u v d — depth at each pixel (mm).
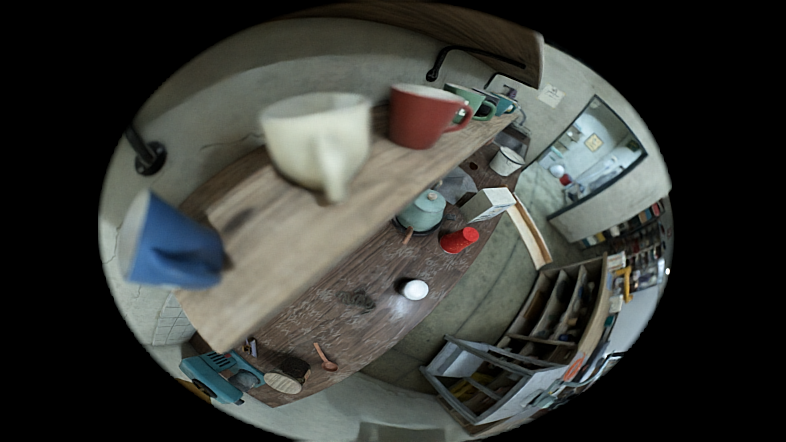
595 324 335
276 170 158
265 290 104
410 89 144
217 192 136
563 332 574
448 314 1186
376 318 386
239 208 132
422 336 1077
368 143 119
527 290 1340
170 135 50
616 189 696
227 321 82
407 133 168
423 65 199
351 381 648
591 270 808
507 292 1317
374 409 345
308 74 117
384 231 504
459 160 204
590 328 328
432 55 169
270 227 128
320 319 364
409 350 1005
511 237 1616
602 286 490
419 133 164
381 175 168
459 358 793
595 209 1105
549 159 2354
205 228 96
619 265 441
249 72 61
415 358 966
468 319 1172
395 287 432
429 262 476
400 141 186
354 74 159
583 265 875
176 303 147
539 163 2624
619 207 751
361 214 145
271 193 144
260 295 101
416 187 166
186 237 66
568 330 573
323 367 277
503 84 542
